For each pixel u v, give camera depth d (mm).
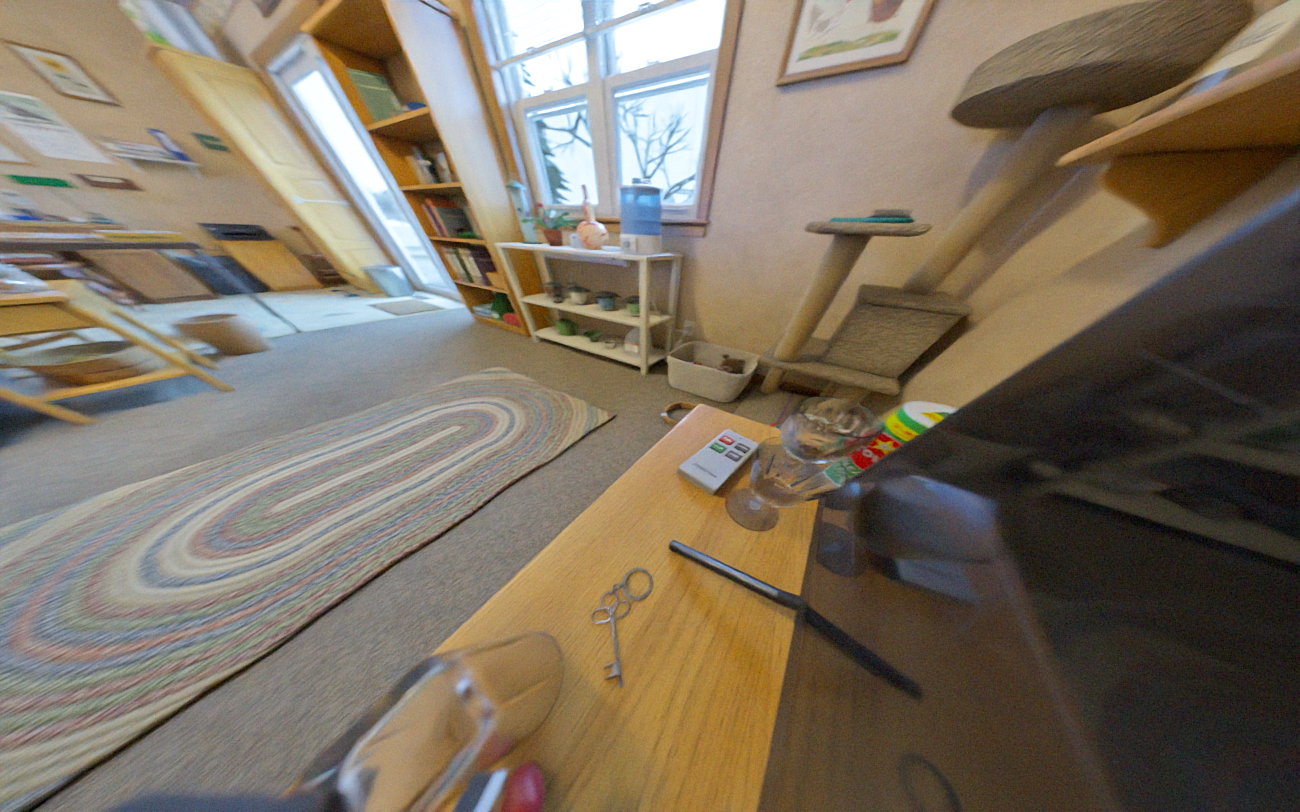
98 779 397
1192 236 336
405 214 2319
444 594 613
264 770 409
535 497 843
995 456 110
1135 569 60
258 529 715
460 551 695
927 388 729
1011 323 561
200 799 55
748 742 170
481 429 1102
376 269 2729
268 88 2047
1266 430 55
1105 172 347
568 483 895
